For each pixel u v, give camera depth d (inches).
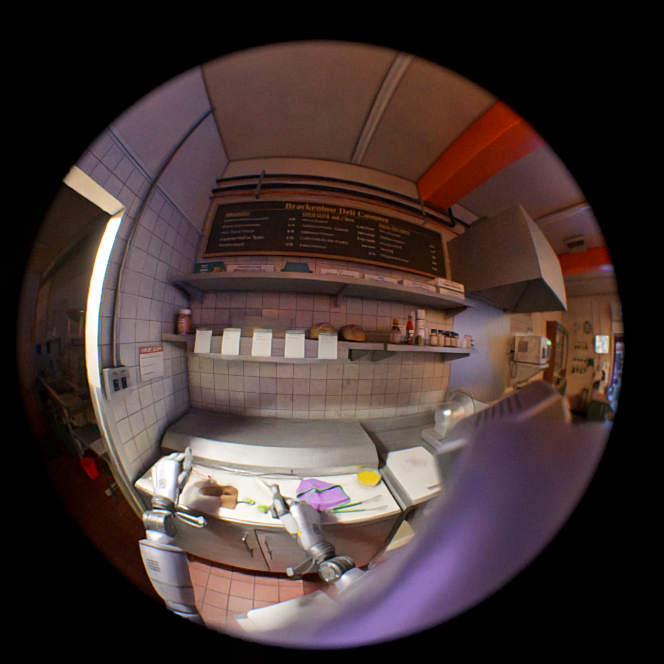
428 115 15.72
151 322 27.73
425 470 28.94
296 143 36.22
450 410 36.90
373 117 22.25
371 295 45.49
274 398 46.51
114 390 15.93
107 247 12.81
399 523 22.34
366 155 40.07
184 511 16.15
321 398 47.96
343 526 19.18
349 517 20.03
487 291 48.98
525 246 20.79
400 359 50.15
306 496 24.22
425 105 12.29
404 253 48.19
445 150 27.02
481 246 35.84
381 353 44.33
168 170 17.74
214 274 32.76
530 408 4.40
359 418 49.54
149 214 19.19
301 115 24.16
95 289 12.98
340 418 48.86
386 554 24.78
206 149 25.32
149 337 27.38
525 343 48.76
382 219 46.95
